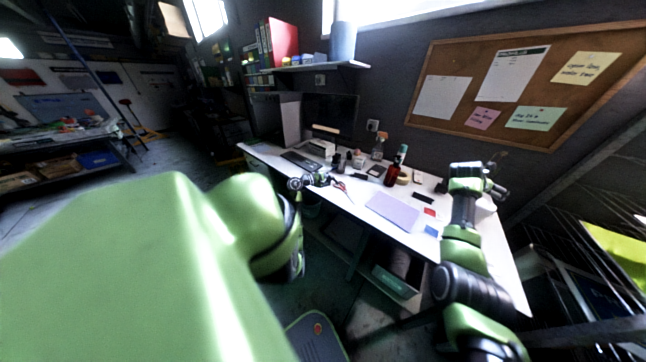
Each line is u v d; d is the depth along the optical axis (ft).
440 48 2.217
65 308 0.200
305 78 4.322
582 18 1.412
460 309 0.724
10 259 0.255
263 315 0.290
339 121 3.535
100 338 0.177
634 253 1.445
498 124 2.158
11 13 11.966
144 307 0.207
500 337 0.591
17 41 12.607
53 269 0.244
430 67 2.400
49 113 9.519
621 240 1.582
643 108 1.394
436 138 2.831
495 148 2.319
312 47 3.714
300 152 4.074
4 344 0.167
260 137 5.025
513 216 2.459
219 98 9.818
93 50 15.926
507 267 1.504
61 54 14.114
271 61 3.698
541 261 1.838
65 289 0.220
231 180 0.570
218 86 7.053
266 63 3.856
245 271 0.413
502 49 1.830
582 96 1.588
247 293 0.307
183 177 0.549
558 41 1.543
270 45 3.469
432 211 2.218
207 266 0.268
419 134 3.005
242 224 0.472
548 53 1.618
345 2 3.134
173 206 0.390
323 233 4.353
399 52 2.611
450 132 2.598
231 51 6.222
